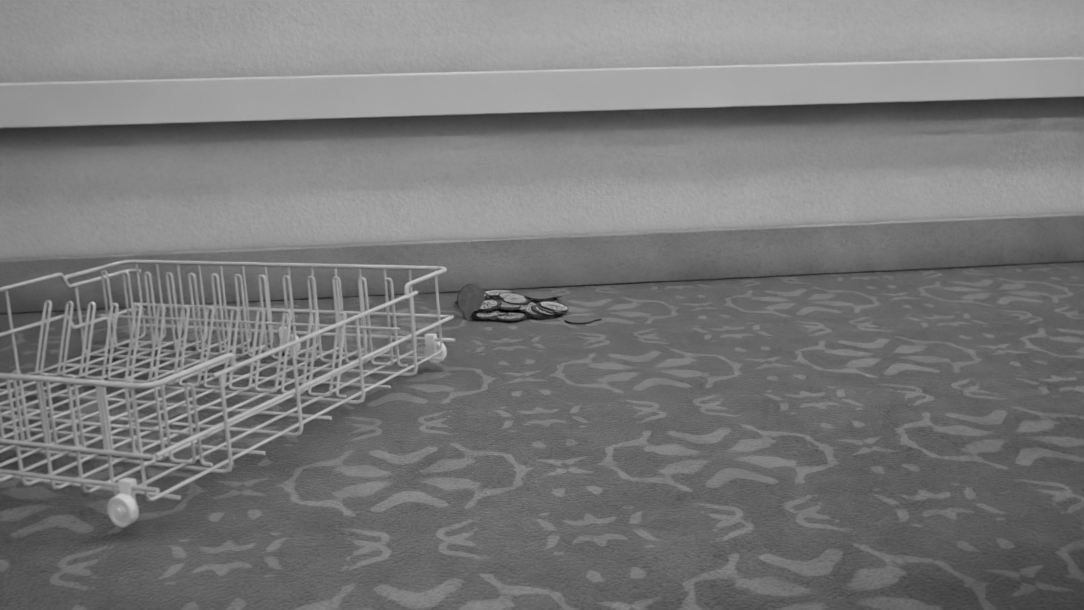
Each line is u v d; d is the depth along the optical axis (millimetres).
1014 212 2035
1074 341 1581
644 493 1111
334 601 918
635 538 1017
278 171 1854
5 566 986
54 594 937
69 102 1753
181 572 970
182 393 1430
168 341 1660
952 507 1068
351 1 1818
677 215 1955
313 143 1852
